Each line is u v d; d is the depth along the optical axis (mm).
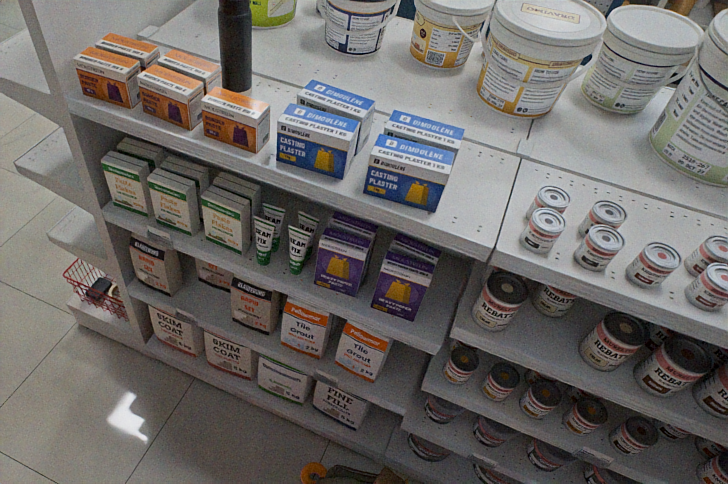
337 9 1264
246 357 1792
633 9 1224
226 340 1760
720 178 1086
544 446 1419
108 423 1947
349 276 1248
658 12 1215
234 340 1656
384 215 1009
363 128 1052
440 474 1764
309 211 1482
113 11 1233
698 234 1010
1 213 2571
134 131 1143
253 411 2013
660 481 1236
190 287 1732
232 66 1134
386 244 1422
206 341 1819
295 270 1314
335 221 1227
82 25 1162
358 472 1511
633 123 1235
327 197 1040
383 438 1830
